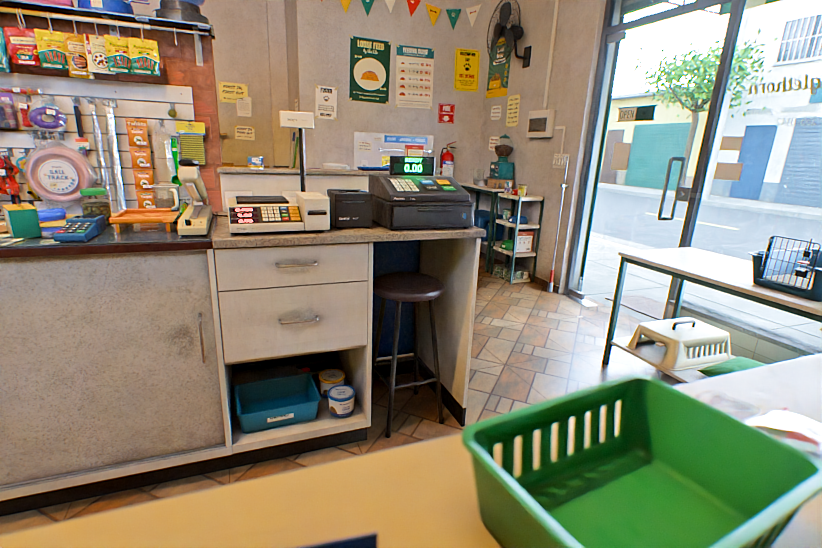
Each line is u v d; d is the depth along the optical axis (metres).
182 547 0.359
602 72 3.412
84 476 1.451
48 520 1.433
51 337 1.321
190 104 2.750
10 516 1.442
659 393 0.477
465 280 1.865
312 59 4.178
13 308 1.266
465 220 1.717
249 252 1.444
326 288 1.576
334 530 0.381
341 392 1.821
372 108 4.508
